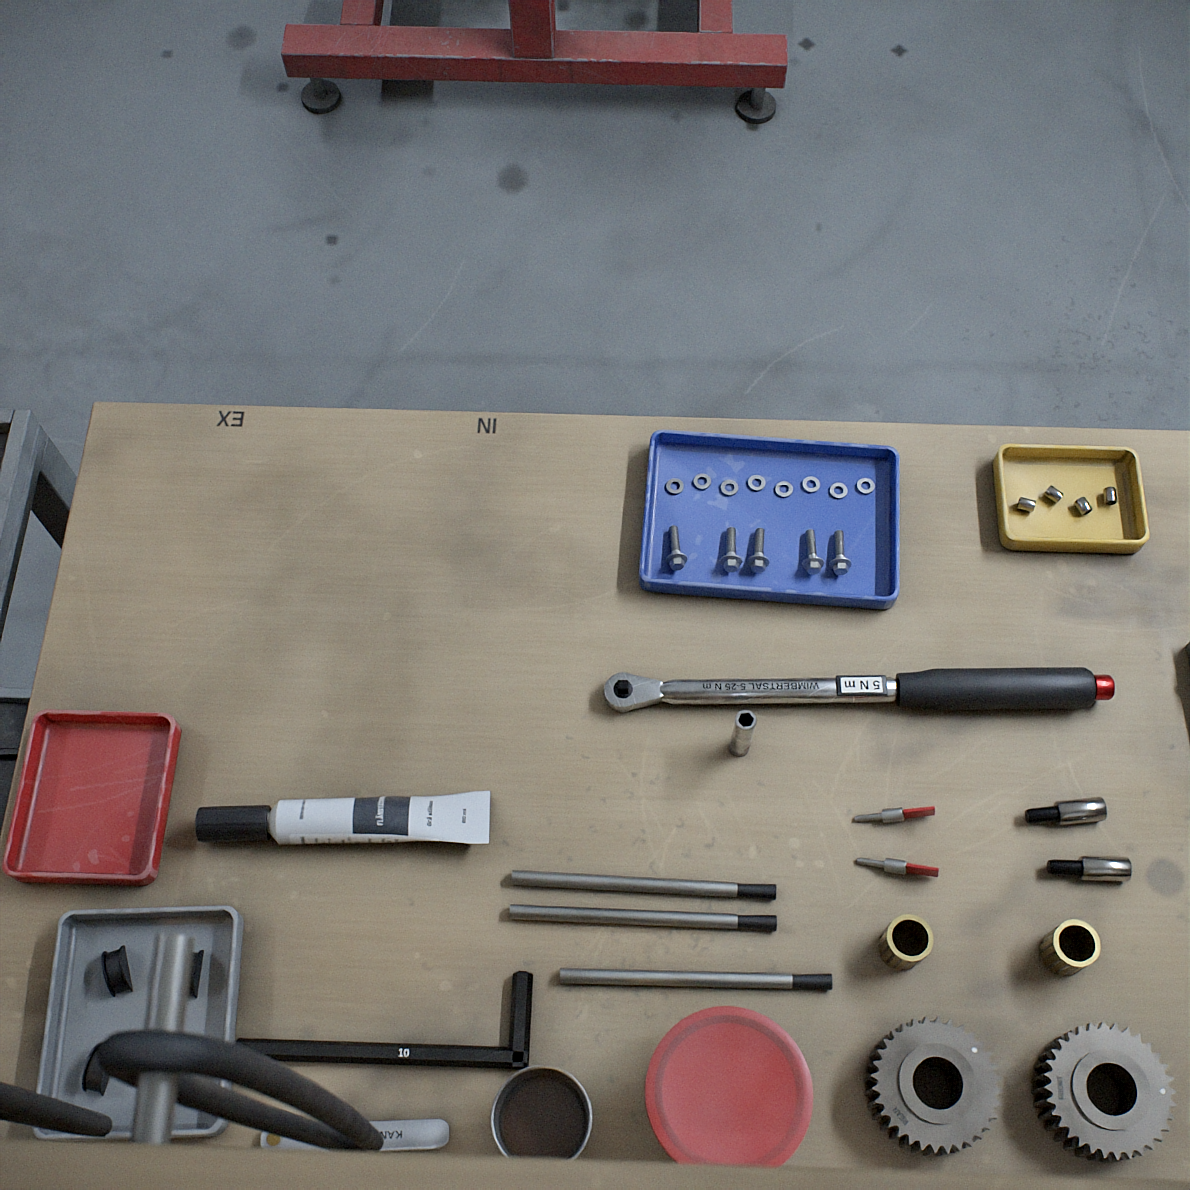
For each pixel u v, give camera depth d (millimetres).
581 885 831
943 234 2148
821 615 909
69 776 864
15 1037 804
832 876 840
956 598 914
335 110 2253
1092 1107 758
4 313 2095
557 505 943
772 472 949
